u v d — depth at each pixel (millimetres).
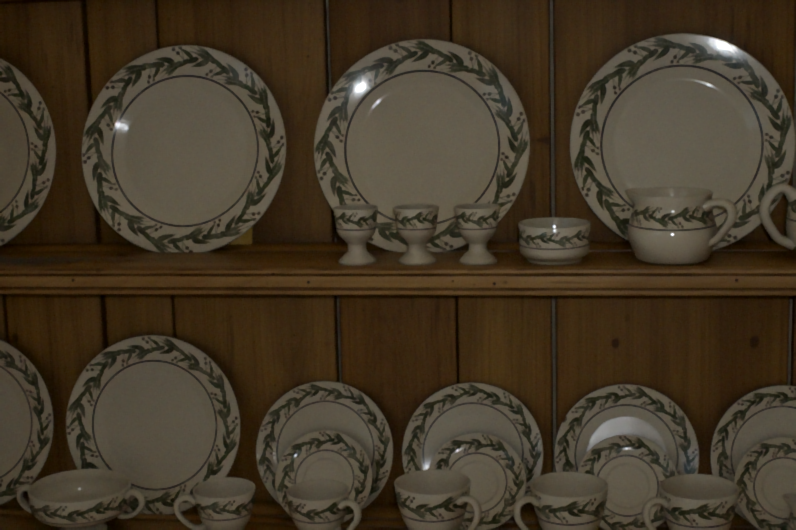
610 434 1604
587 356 1602
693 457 1579
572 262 1437
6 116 1625
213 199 1593
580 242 1429
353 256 1465
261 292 1465
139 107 1611
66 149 1645
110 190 1603
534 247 1430
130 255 1564
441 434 1632
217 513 1528
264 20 1583
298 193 1615
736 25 1510
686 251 1401
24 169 1613
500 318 1608
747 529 1553
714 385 1587
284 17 1579
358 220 1449
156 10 1601
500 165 1541
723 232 1400
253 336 1655
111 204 1600
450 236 1541
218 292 1472
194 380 1665
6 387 1703
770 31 1506
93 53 1618
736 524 1569
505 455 1611
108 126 1608
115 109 1607
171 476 1670
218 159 1595
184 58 1596
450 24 1556
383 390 1644
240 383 1668
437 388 1634
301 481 1636
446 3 1550
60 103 1635
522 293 1426
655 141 1525
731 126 1514
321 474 1637
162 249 1584
